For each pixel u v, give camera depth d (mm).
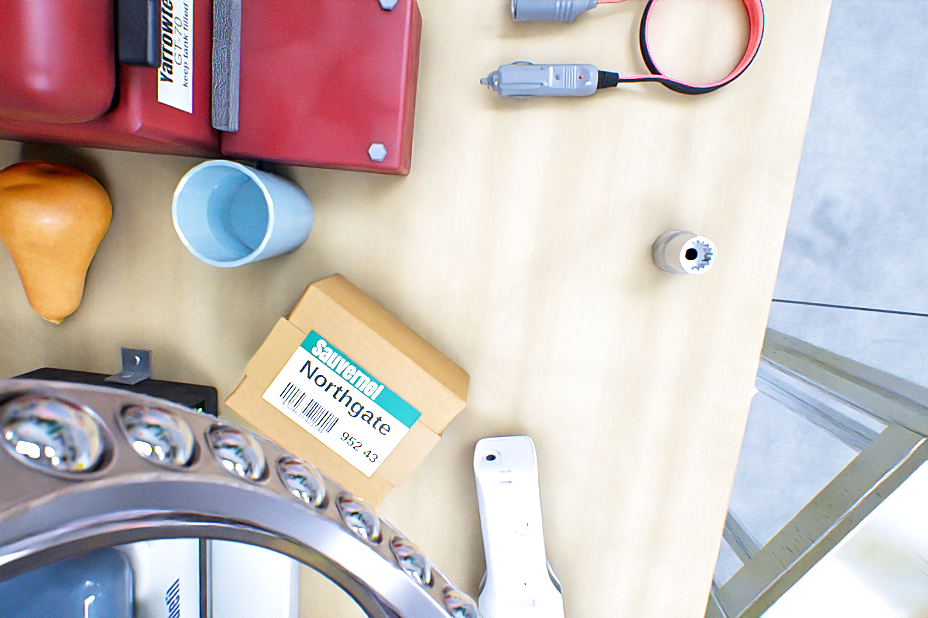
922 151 1172
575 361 376
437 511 402
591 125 347
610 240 359
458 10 338
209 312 382
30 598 269
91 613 273
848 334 1254
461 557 408
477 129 351
